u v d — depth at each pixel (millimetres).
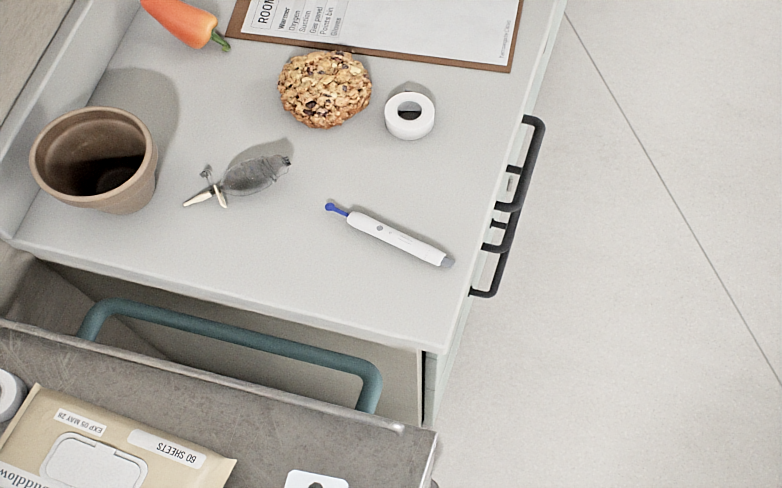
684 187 1905
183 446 760
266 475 791
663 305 1799
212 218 916
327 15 1011
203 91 978
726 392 1725
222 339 921
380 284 883
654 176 1917
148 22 1017
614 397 1725
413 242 882
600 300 1805
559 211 1888
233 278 888
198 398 820
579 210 1888
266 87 979
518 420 1711
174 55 998
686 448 1683
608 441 1691
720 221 1871
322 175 933
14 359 839
